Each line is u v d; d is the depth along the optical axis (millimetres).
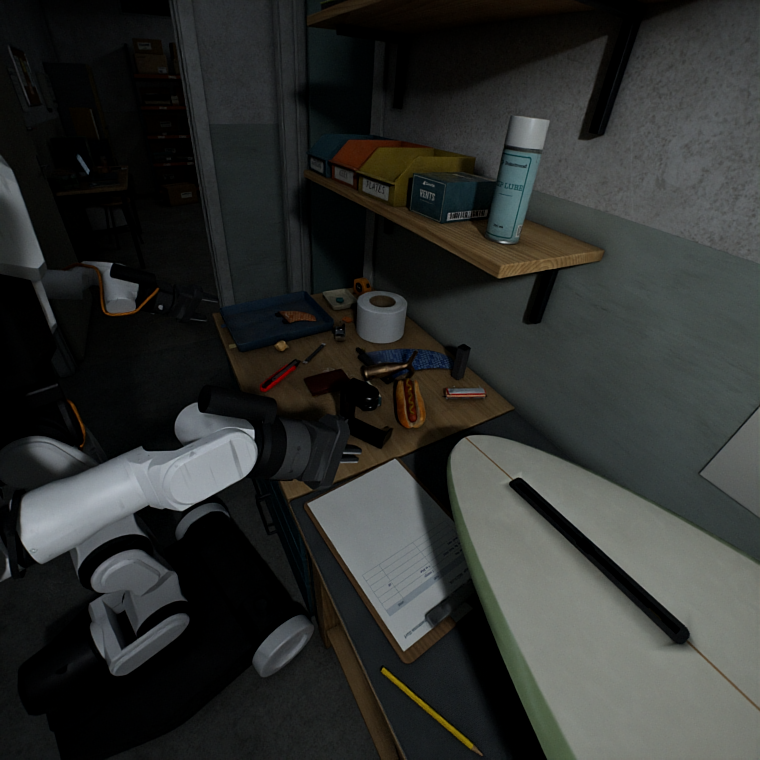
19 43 2944
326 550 631
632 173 583
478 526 499
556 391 840
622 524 496
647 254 597
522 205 590
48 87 3379
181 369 2267
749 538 553
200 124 1787
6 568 303
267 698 1037
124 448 1749
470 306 1028
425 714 454
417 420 853
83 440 591
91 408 1945
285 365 1022
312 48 1722
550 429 882
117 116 5152
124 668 850
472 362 1081
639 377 661
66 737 811
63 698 780
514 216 599
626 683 340
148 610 885
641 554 457
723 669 347
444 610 551
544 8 582
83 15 4396
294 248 2329
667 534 481
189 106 1745
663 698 328
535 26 651
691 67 476
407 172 752
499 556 460
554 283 775
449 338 1149
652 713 319
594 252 644
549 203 734
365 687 938
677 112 506
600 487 553
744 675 341
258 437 475
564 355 798
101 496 357
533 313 819
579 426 806
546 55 650
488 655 513
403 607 559
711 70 459
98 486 359
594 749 300
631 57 535
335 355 1097
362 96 1955
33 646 1078
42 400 499
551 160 704
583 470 585
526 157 544
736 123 453
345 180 935
